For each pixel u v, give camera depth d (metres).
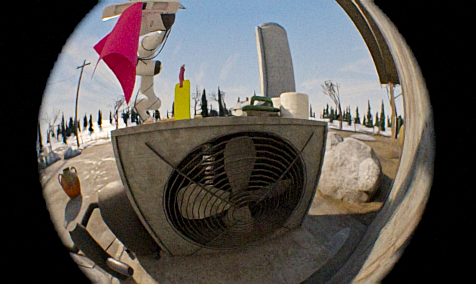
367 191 0.538
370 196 0.502
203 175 0.492
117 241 0.284
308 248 0.327
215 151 0.487
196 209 0.360
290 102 0.370
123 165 0.208
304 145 0.341
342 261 0.196
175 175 0.431
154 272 0.180
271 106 0.443
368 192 0.527
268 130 0.303
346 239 0.328
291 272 0.228
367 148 0.757
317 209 0.724
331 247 0.335
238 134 0.472
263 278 0.229
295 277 0.196
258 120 0.279
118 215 0.201
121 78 0.099
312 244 0.342
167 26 0.204
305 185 0.393
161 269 0.213
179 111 0.292
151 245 0.279
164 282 0.151
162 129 0.221
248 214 0.422
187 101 0.273
